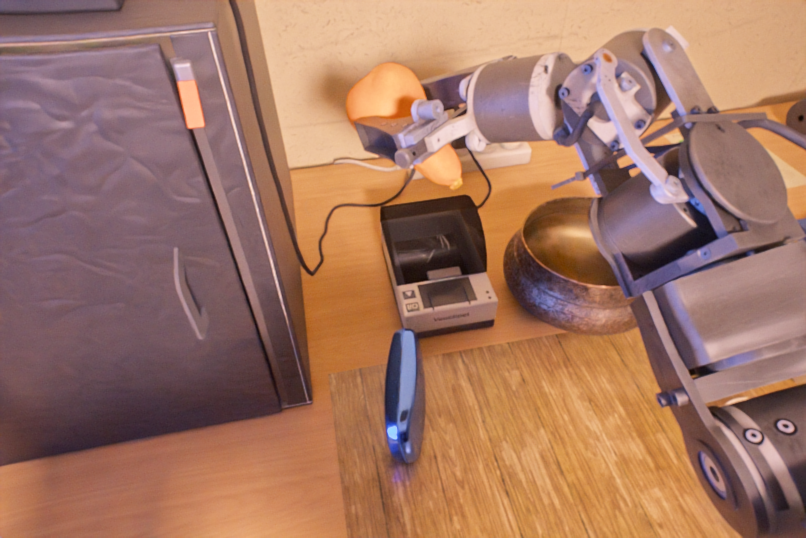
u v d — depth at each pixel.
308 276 0.837
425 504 0.594
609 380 0.696
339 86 0.991
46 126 0.376
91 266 0.463
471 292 0.728
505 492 0.601
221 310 0.528
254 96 0.482
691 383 0.280
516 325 0.763
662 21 1.026
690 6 1.017
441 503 0.594
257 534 0.579
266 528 0.583
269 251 0.500
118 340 0.530
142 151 0.401
